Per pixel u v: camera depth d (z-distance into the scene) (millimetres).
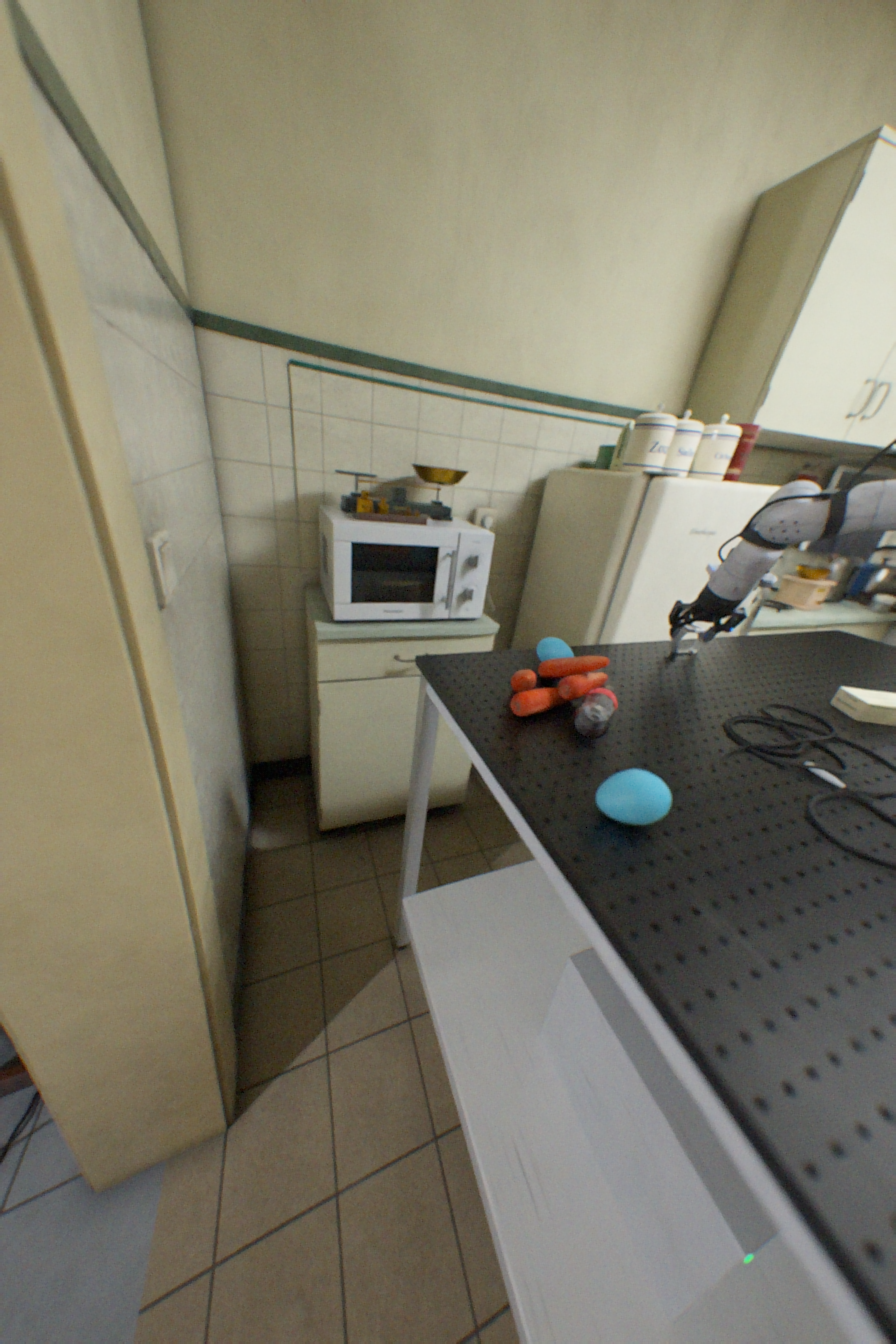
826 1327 649
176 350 817
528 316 1314
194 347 1048
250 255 1053
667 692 804
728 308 1488
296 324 1133
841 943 385
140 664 432
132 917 563
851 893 436
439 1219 817
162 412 655
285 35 945
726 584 813
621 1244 674
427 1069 989
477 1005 906
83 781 459
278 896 1304
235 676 1304
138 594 429
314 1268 764
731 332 1479
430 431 1352
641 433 1167
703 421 1572
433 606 1214
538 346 1361
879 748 704
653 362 1518
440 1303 750
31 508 347
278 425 1213
